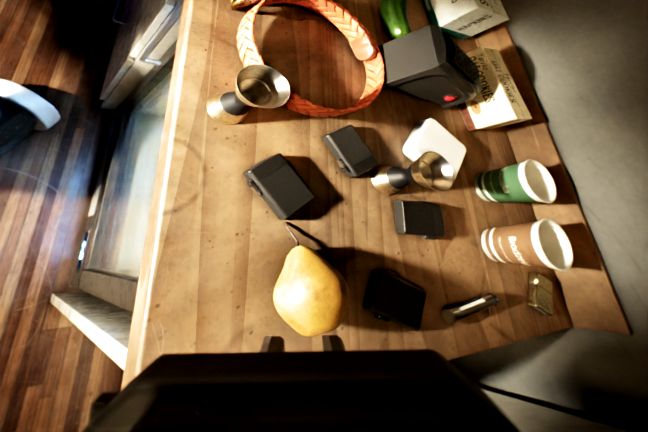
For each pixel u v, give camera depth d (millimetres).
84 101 1208
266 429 94
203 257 344
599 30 665
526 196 539
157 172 382
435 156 467
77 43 1283
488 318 489
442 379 113
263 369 120
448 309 448
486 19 740
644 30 612
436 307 454
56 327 930
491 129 710
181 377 116
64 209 1049
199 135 396
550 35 730
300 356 129
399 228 472
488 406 110
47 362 893
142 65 943
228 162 400
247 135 427
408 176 461
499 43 798
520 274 563
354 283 412
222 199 378
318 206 433
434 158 469
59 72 1209
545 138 674
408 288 427
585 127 640
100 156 1159
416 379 113
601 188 600
